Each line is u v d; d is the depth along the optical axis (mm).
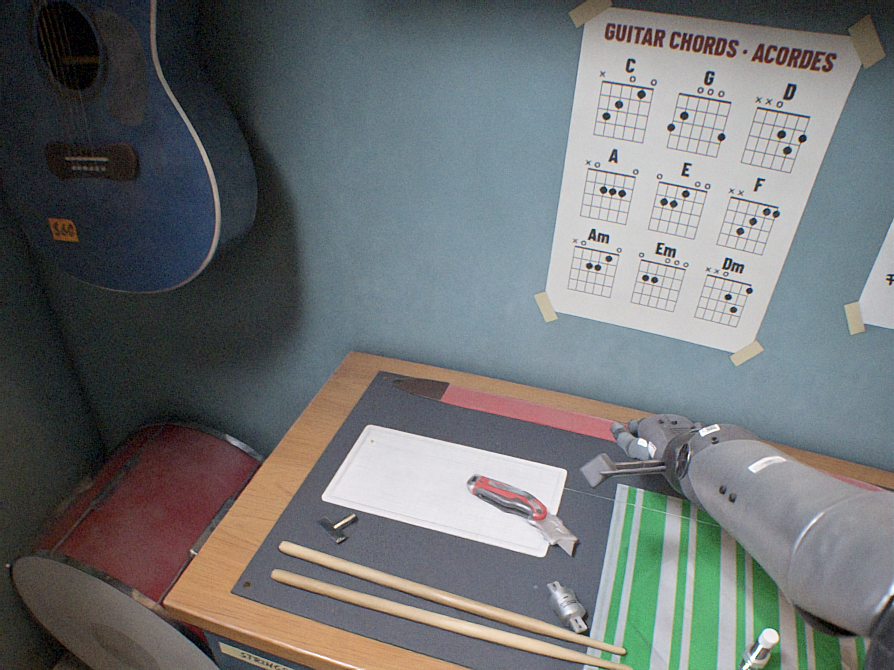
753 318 806
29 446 1287
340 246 949
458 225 866
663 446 624
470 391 977
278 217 947
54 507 1402
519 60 691
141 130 701
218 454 1254
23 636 1379
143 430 1334
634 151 719
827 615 244
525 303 914
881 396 807
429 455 870
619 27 632
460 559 745
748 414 905
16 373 1205
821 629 294
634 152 720
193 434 1276
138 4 605
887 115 598
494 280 906
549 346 949
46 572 1102
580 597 706
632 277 830
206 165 707
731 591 708
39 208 821
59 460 1386
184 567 1084
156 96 668
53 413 1334
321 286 1010
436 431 909
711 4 589
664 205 751
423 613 674
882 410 819
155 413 1372
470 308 950
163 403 1340
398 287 966
